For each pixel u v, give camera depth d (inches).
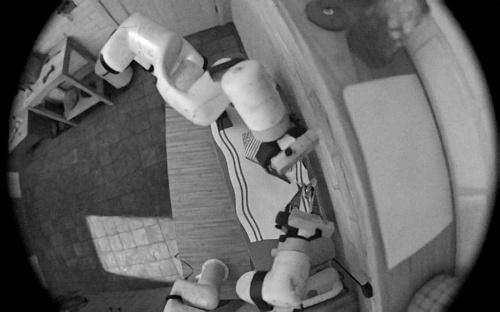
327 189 35.44
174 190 38.66
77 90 62.99
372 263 8.87
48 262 63.55
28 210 66.00
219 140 33.51
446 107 8.18
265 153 17.16
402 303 8.19
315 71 9.51
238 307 42.14
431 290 6.87
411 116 8.97
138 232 66.06
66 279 63.07
